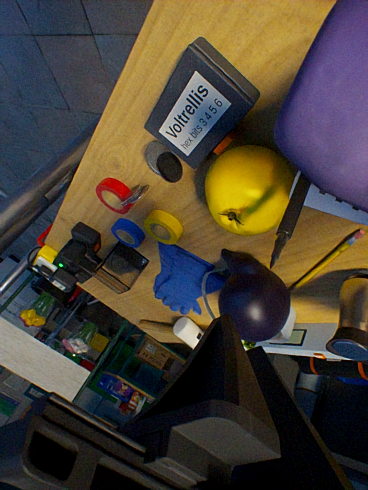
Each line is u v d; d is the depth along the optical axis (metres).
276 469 0.131
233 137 0.298
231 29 0.244
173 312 0.854
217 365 0.136
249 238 0.443
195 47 0.249
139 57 0.300
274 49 0.241
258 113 0.289
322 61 0.067
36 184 0.662
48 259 0.895
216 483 0.088
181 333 0.792
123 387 3.622
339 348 0.349
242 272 0.444
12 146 2.118
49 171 0.683
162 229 0.528
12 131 1.967
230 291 0.434
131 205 0.498
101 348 5.445
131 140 0.397
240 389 0.095
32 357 1.572
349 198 0.084
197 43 0.251
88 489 0.069
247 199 0.270
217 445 0.089
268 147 0.313
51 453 0.073
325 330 0.515
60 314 5.188
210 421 0.081
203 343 0.149
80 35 1.201
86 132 0.755
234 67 0.264
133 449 0.084
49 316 5.389
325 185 0.084
